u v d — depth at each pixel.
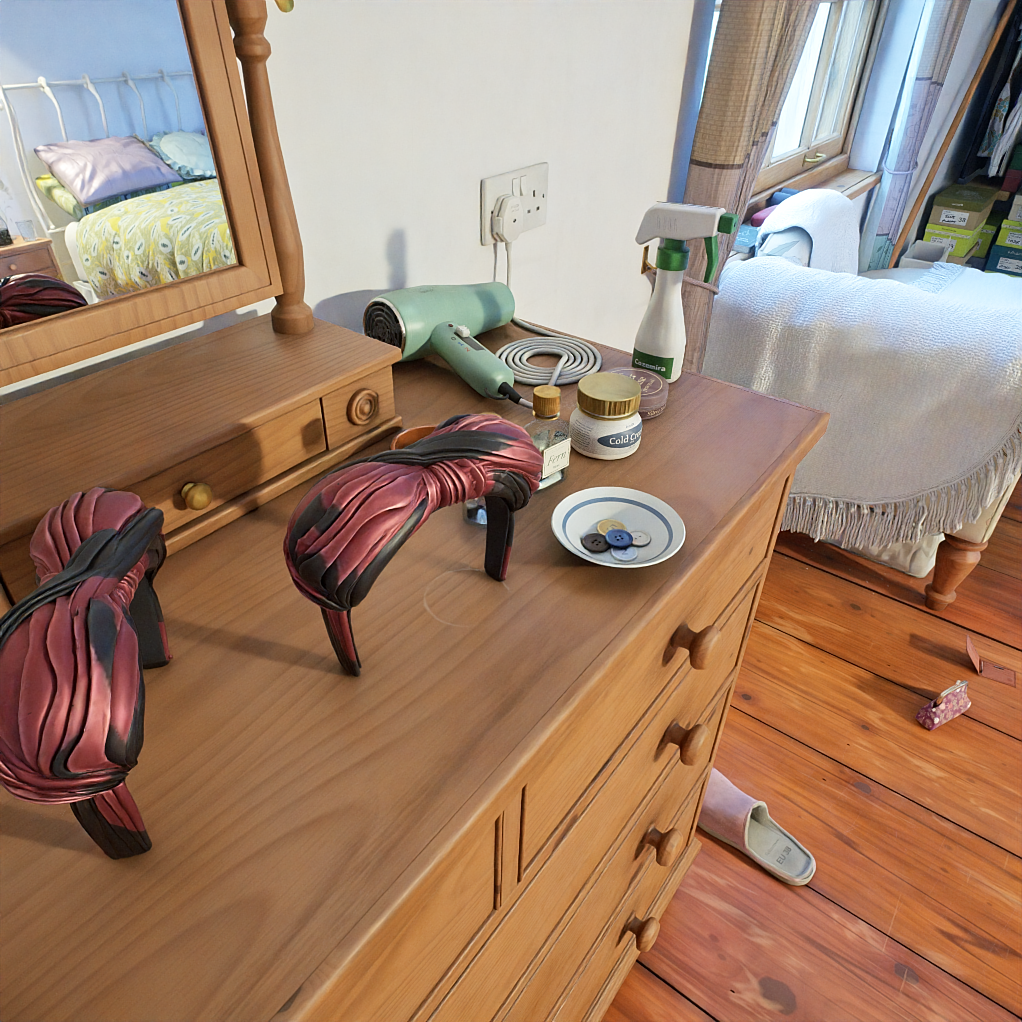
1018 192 3.513
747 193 1.483
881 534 1.670
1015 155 3.467
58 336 0.543
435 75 0.878
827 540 2.082
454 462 0.460
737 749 1.535
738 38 1.254
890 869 1.340
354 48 0.780
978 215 3.346
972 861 1.357
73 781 0.319
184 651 0.507
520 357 0.889
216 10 0.561
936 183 3.492
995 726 1.599
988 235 3.648
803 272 1.606
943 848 1.375
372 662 0.502
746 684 1.674
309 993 0.343
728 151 1.349
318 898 0.376
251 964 0.352
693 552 0.604
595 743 0.606
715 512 0.649
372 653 0.509
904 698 1.653
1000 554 2.069
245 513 0.629
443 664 0.502
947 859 1.358
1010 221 3.533
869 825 1.407
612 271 1.378
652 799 0.859
